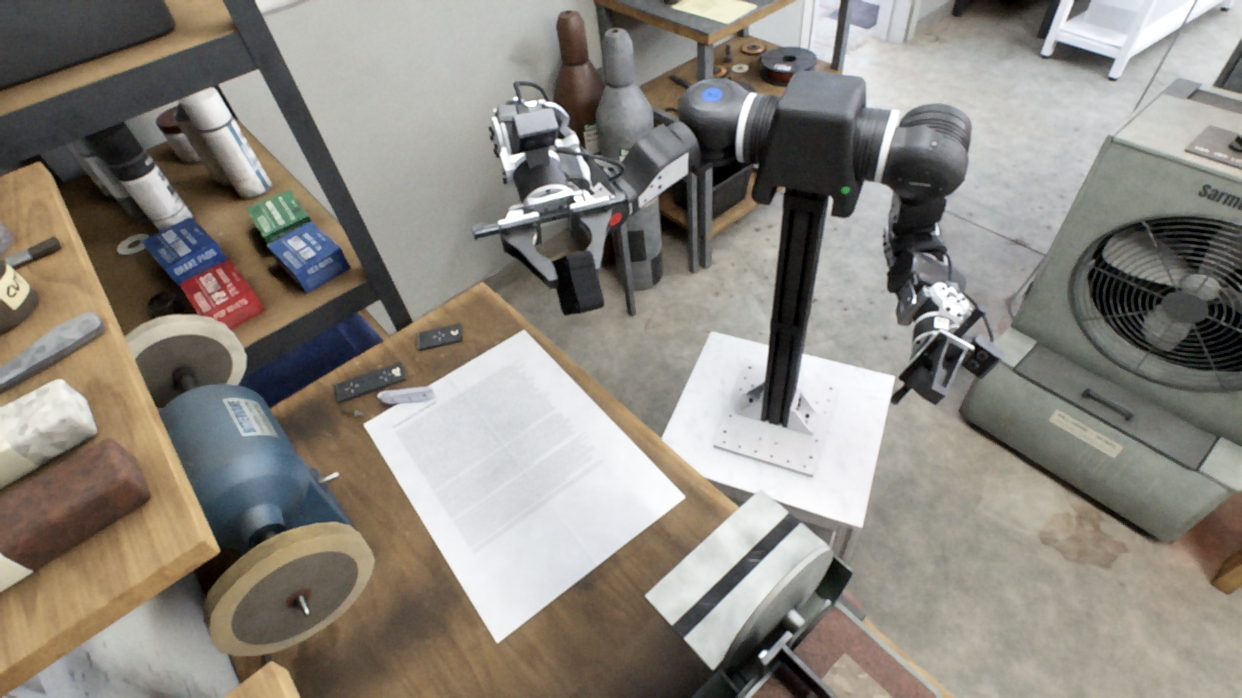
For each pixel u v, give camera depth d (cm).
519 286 253.9
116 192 125.1
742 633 55.5
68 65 77.3
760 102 92.9
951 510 177.2
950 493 180.4
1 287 49.8
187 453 67.7
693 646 60.1
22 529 35.5
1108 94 304.0
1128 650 150.8
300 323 107.9
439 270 229.8
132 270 120.2
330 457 97.8
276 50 84.4
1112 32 312.1
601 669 74.4
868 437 140.4
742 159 96.8
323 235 114.0
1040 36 344.3
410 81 186.9
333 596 65.9
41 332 50.5
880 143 86.5
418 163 202.3
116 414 44.1
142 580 35.9
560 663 75.3
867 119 87.4
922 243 100.2
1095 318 156.9
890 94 322.1
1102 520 171.4
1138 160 131.9
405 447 97.5
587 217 69.6
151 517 38.4
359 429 100.8
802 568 56.6
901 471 186.3
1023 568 165.2
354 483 94.3
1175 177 128.6
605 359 224.9
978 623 157.6
